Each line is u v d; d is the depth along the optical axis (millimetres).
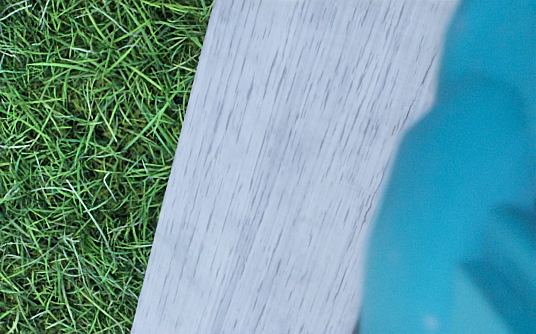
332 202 587
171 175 619
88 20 1121
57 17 1129
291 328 628
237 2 562
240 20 565
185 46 1089
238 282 630
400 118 553
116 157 1169
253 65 573
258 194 602
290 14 553
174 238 634
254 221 610
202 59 583
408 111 550
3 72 1174
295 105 573
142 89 1122
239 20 565
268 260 616
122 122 1154
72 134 1184
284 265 614
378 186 573
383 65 546
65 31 1132
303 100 570
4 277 1294
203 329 652
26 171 1223
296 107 573
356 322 614
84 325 1284
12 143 1195
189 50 1085
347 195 582
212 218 619
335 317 614
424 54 535
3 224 1271
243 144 593
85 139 1172
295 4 550
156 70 1114
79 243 1232
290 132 580
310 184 587
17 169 1223
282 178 592
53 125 1189
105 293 1245
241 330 642
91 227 1223
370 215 581
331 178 581
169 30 1085
